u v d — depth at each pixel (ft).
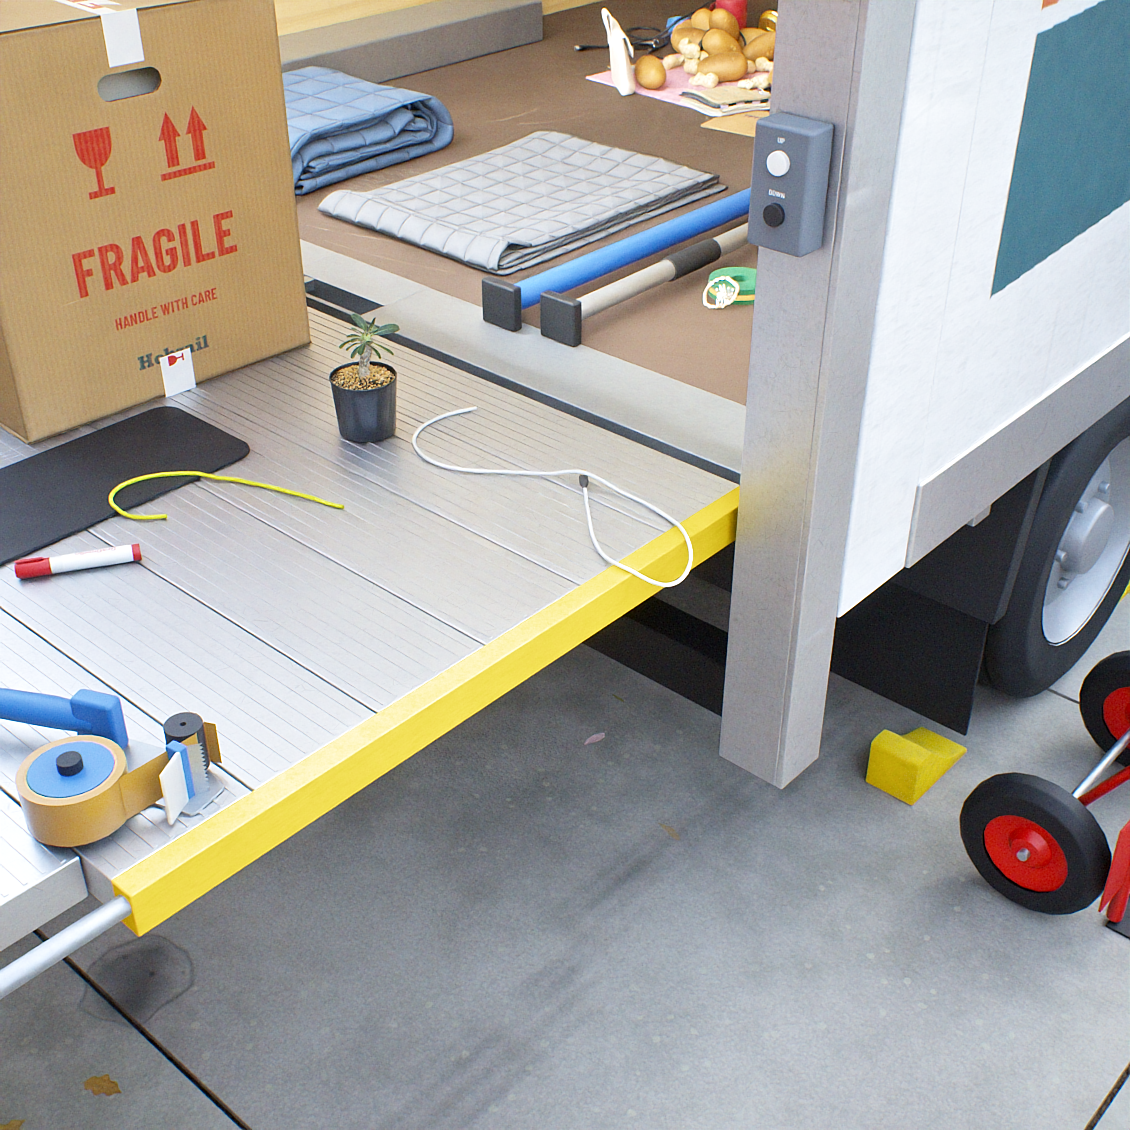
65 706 4.482
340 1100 6.838
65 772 4.146
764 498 5.598
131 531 5.640
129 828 4.249
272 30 6.279
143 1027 7.201
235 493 5.896
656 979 7.442
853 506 5.701
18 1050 7.086
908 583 7.993
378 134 9.238
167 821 4.279
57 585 5.330
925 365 5.710
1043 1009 7.289
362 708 4.723
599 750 8.956
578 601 5.235
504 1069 6.981
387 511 5.776
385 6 11.714
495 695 5.003
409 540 5.585
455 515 5.748
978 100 5.220
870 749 8.573
